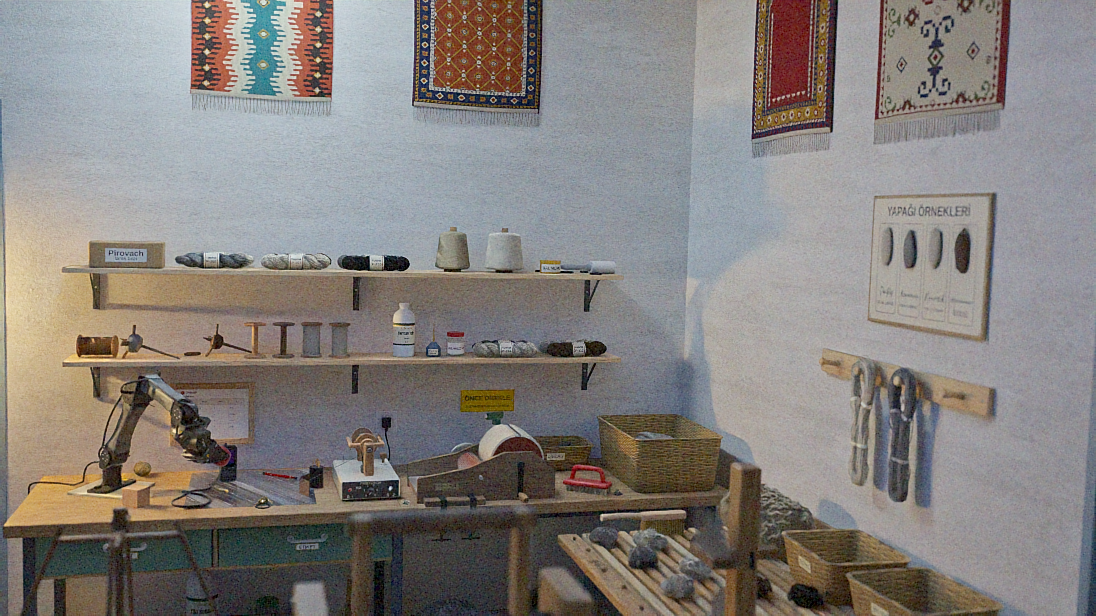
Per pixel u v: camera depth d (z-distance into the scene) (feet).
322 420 13.575
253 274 12.523
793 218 11.804
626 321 14.533
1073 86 7.769
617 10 14.138
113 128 12.651
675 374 14.786
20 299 12.542
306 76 13.156
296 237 13.304
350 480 11.987
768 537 10.472
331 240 13.419
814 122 11.291
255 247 13.186
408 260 13.181
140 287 12.876
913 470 9.629
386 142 13.495
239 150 13.042
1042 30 8.079
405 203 13.621
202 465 13.237
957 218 8.980
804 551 9.622
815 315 11.329
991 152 8.632
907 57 9.718
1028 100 8.221
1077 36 7.734
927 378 9.337
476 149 13.802
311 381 13.499
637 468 12.669
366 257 13.088
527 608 5.322
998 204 8.547
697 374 14.341
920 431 9.531
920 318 9.472
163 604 13.253
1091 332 7.589
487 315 14.022
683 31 14.402
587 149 14.189
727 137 13.469
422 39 13.466
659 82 14.373
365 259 13.031
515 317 14.123
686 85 14.477
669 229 14.585
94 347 12.383
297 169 13.239
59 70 12.448
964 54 8.935
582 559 10.383
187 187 12.921
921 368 9.522
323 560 11.802
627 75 14.248
